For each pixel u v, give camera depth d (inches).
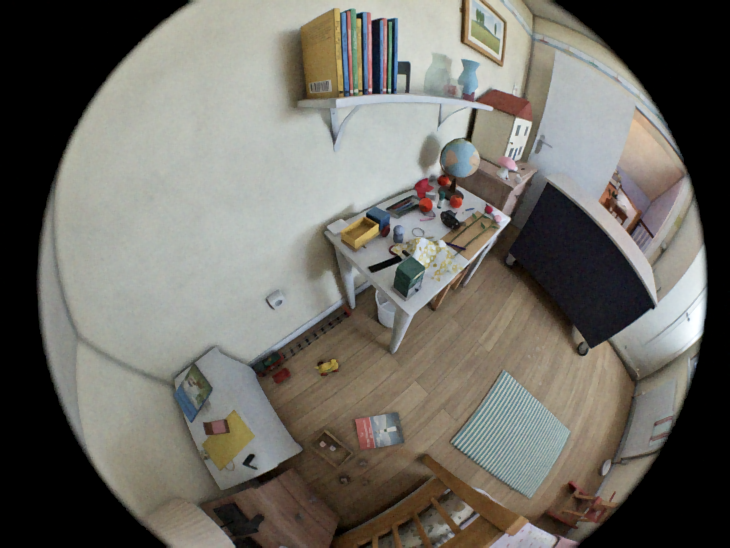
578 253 34.71
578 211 30.42
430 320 51.47
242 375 34.58
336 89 12.24
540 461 25.58
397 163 33.15
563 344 44.12
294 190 24.46
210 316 26.54
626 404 22.83
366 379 43.29
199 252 19.74
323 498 26.26
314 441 33.20
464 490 13.77
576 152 35.28
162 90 4.79
